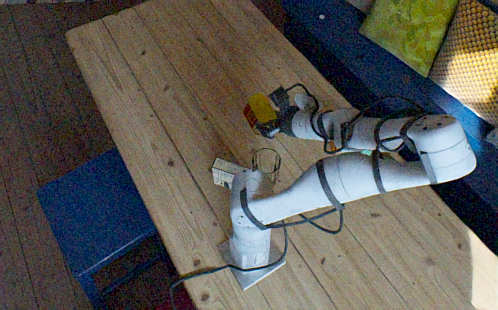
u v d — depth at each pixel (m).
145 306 1.895
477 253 1.286
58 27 3.120
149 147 1.564
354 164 0.979
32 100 2.681
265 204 1.037
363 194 0.972
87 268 1.574
